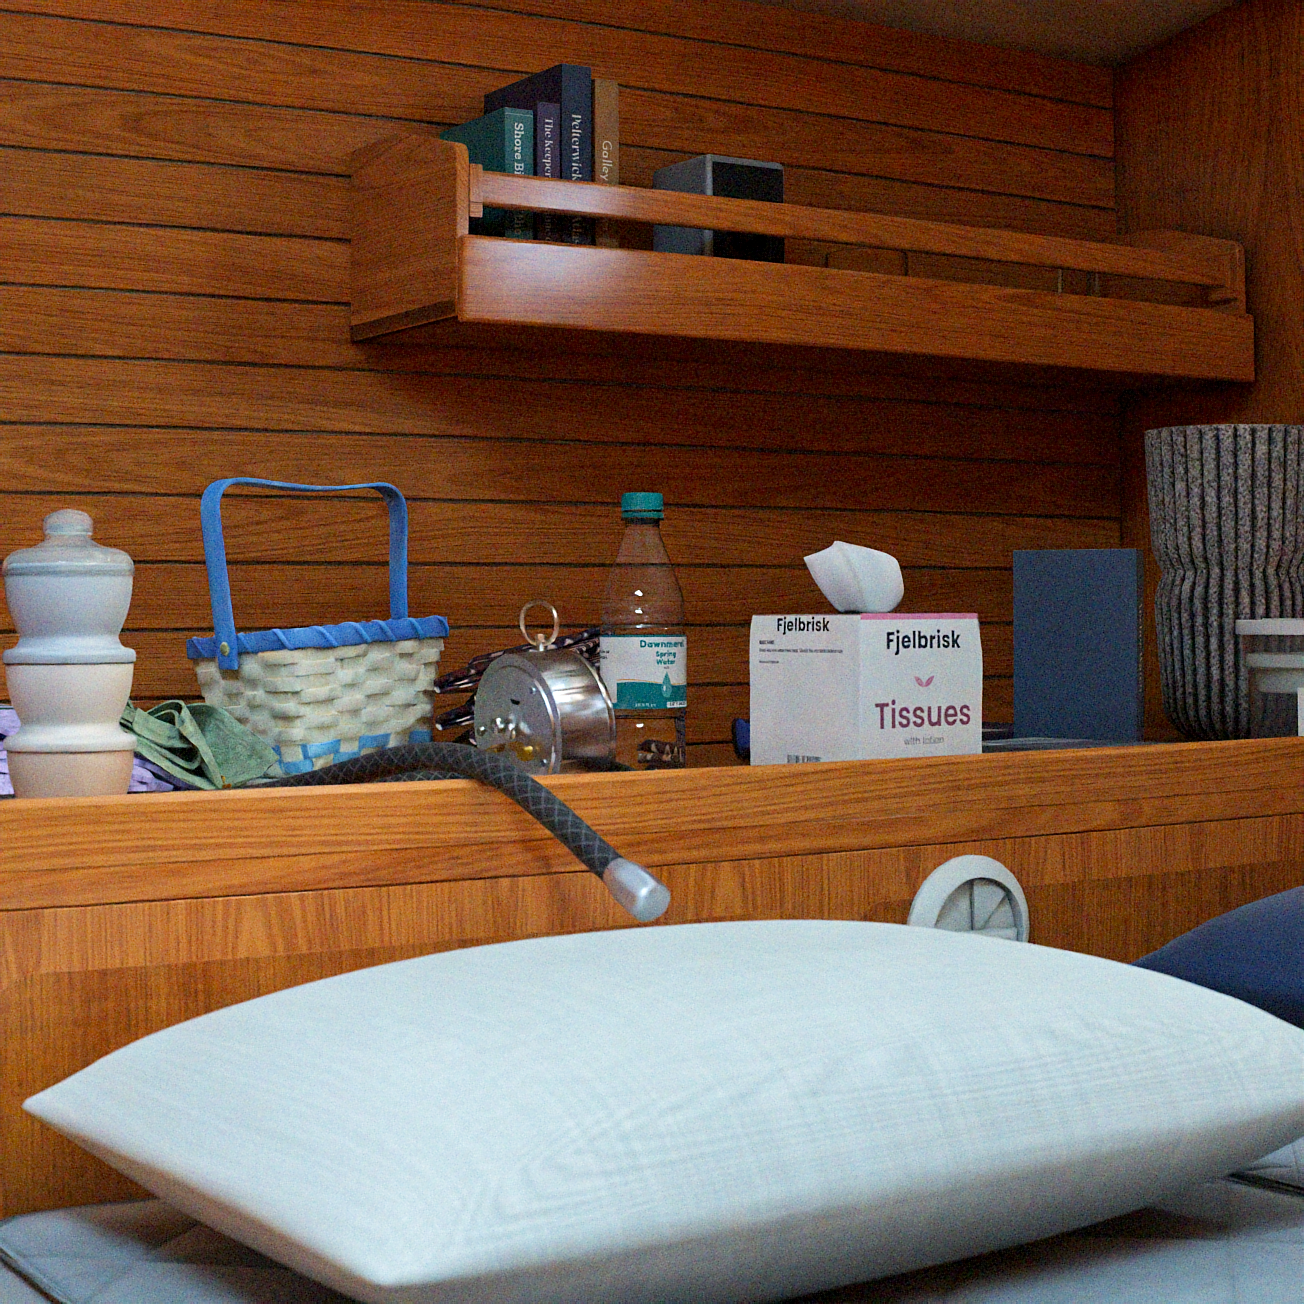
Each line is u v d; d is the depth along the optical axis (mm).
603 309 1863
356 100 1975
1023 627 1929
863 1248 884
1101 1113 944
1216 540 2094
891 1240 891
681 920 1314
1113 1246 1005
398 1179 793
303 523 1955
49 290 1829
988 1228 926
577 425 2102
